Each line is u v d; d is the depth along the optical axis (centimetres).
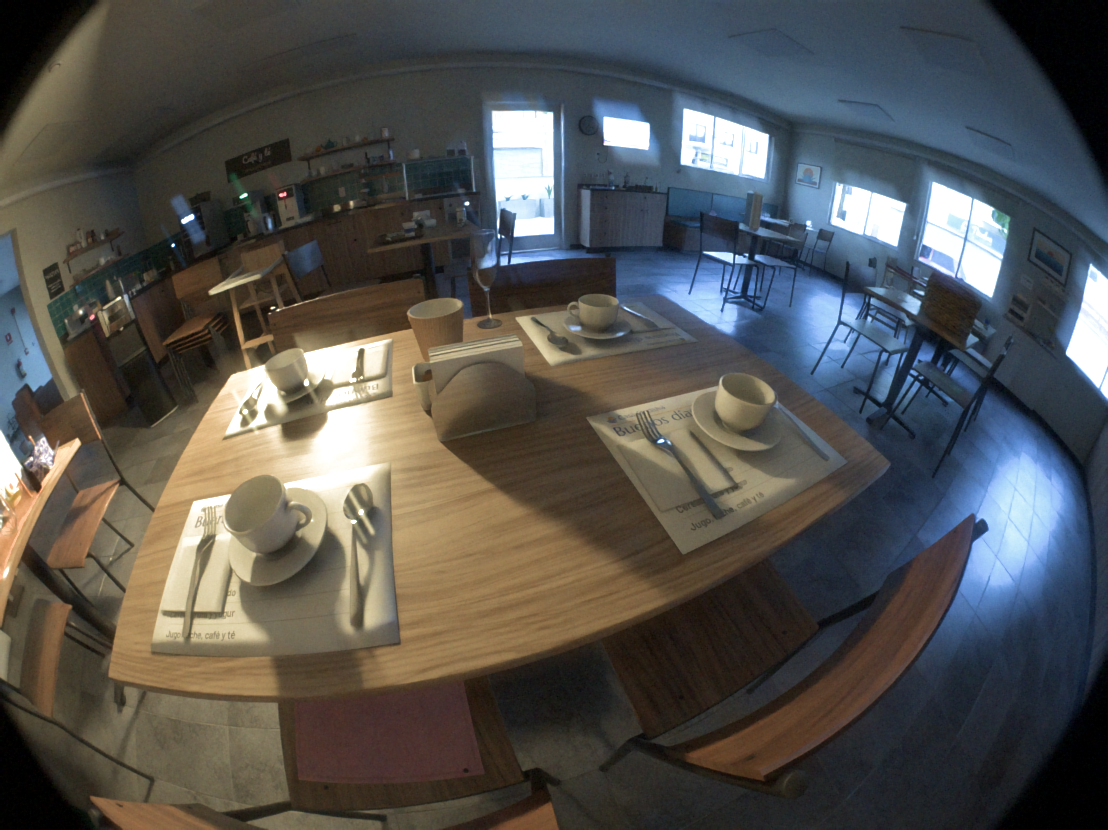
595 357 67.8
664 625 55.4
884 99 166.2
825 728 14.2
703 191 475.8
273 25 104.9
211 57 99.8
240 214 299.1
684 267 415.8
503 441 49.5
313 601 29.8
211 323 178.0
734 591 59.0
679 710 43.1
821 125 368.5
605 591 32.1
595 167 417.8
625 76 333.7
